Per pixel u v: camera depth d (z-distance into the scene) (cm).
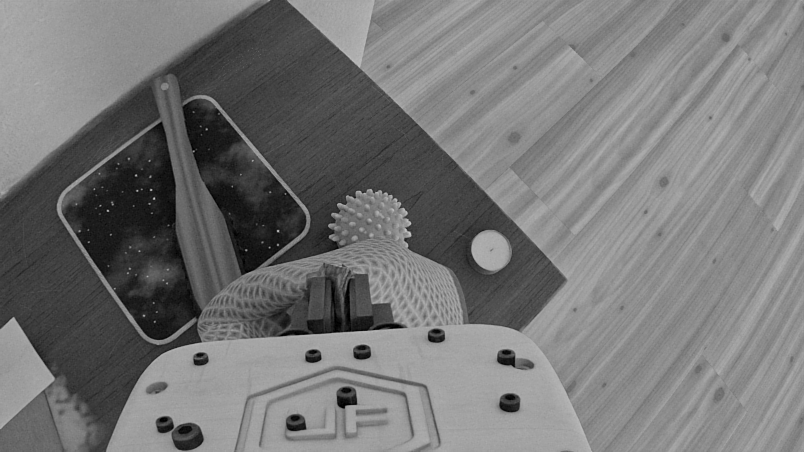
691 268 119.7
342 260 25.9
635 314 115.3
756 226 125.1
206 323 32.4
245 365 13.9
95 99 53.9
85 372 49.3
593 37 132.8
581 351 111.9
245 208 54.7
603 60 131.3
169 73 57.9
